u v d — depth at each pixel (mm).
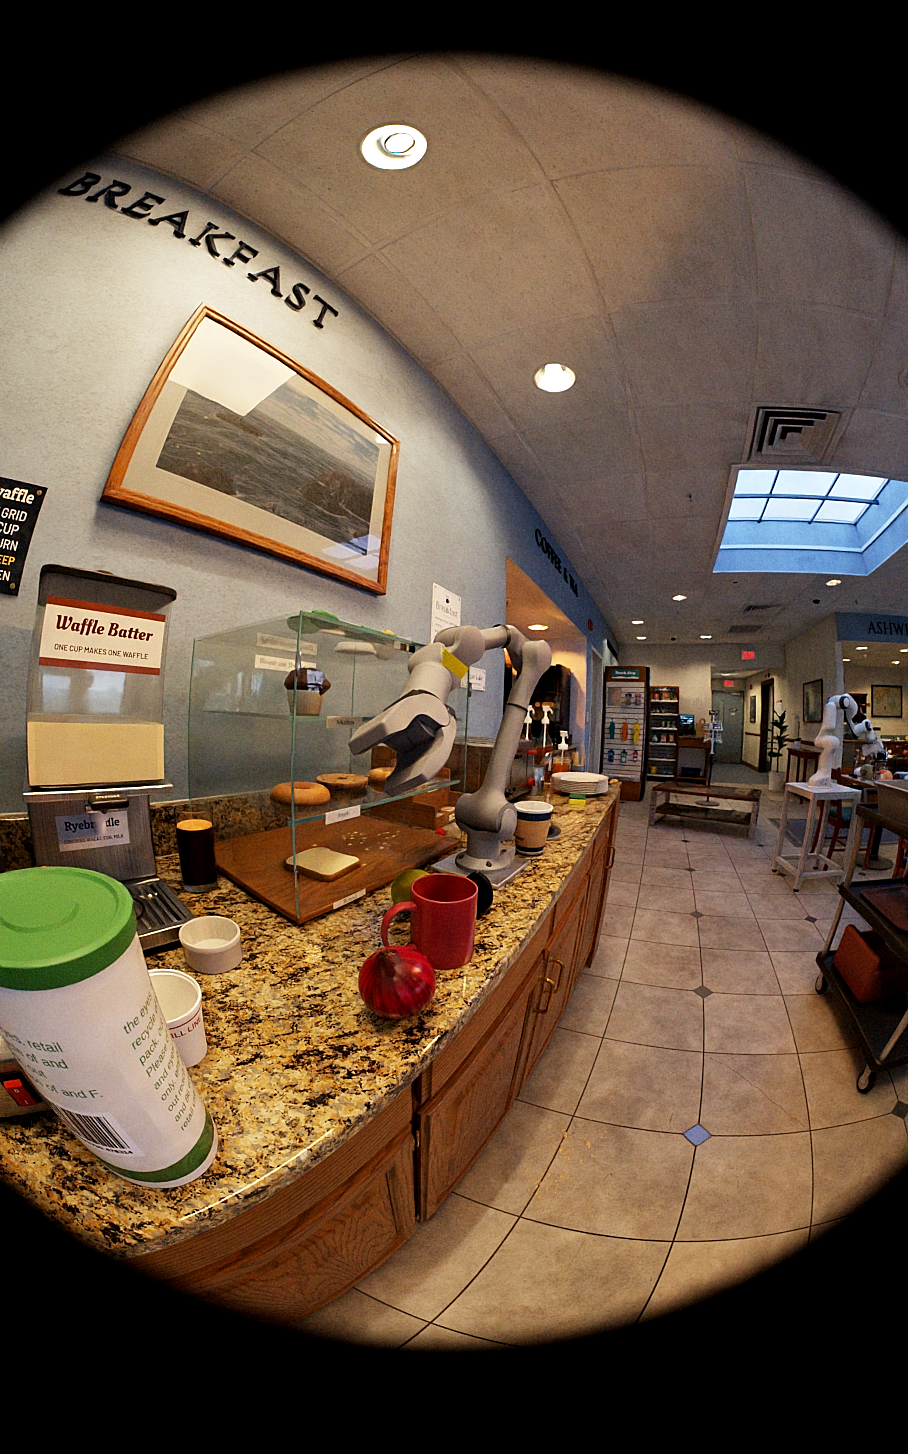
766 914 1629
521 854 771
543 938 637
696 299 678
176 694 641
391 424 1155
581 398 1396
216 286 484
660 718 6892
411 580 1305
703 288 614
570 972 1028
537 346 1117
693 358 973
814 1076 448
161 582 596
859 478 1768
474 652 627
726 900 1923
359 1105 180
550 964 725
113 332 341
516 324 1012
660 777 6559
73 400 341
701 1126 480
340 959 386
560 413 1528
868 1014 481
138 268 290
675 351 970
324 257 670
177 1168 66
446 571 1506
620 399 1349
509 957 414
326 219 506
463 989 346
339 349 893
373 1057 237
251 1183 85
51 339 232
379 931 460
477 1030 394
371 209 491
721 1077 649
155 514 549
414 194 442
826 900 1548
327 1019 279
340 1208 143
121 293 300
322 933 438
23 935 77
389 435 1106
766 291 491
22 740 376
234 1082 174
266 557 806
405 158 310
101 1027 80
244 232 448
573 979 1111
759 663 5889
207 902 459
